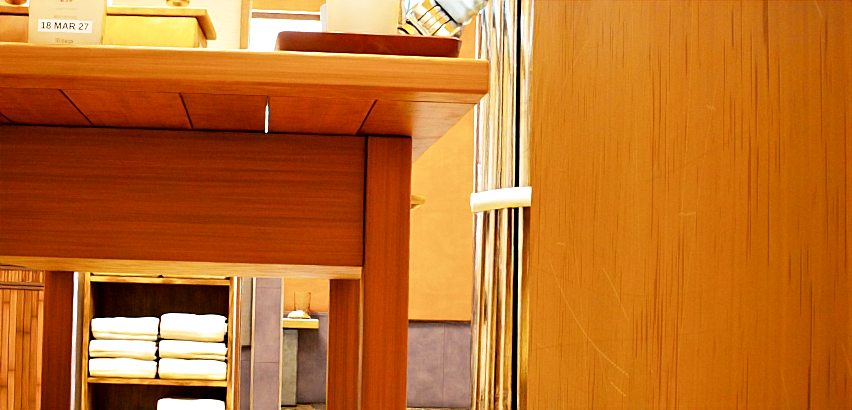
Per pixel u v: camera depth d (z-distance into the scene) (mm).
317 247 1375
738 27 178
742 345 173
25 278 3971
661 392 208
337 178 1383
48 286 1998
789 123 160
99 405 4284
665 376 206
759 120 170
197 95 1146
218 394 4329
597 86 256
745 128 175
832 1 148
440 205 7713
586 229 261
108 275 4074
